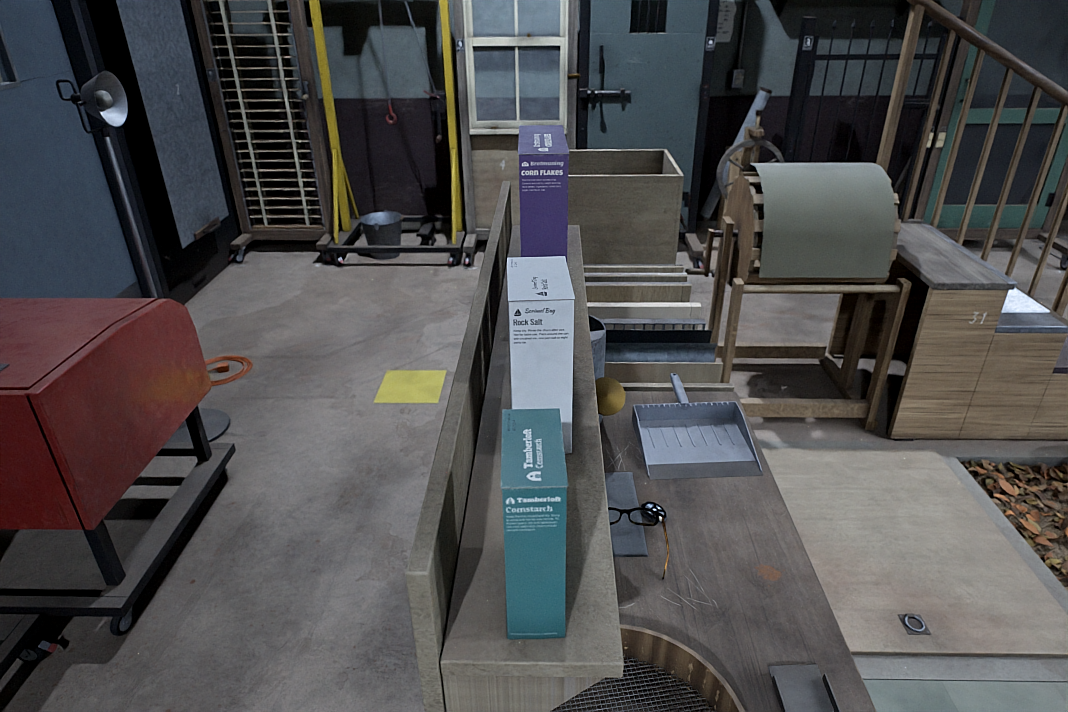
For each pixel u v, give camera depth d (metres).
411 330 3.847
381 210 5.275
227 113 4.518
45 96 3.150
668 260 2.708
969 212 3.162
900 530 2.411
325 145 5.050
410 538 2.422
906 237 2.997
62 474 1.779
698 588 1.193
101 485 1.900
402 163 5.100
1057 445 2.863
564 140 0.973
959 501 2.540
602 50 4.193
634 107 4.401
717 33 4.642
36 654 1.970
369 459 2.820
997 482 2.677
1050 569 2.312
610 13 4.148
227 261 4.725
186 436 2.935
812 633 1.110
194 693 1.904
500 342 1.058
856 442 2.894
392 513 2.536
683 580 1.209
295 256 4.885
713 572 1.224
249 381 3.375
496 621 0.601
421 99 4.881
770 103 4.843
